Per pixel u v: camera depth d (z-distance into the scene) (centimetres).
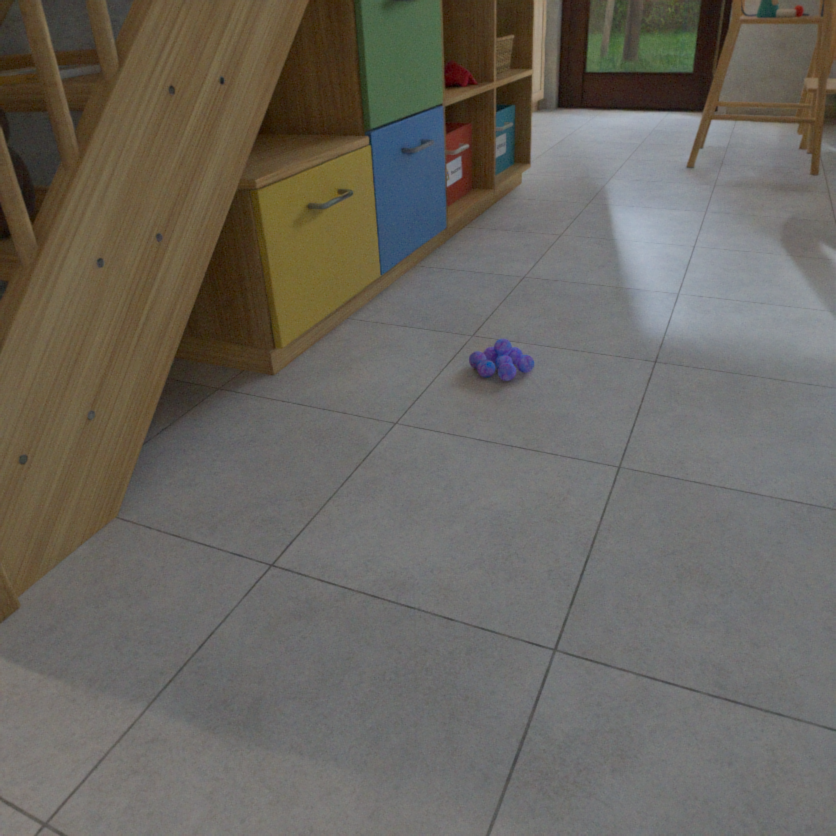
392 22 159.0
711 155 313.9
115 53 93.6
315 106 160.5
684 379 137.4
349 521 105.2
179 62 103.3
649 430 122.4
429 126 186.9
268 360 145.5
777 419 123.5
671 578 91.9
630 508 104.6
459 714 76.1
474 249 212.1
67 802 69.0
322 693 79.2
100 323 99.1
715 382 135.8
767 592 88.8
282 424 130.1
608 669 80.1
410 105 174.7
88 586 95.6
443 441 122.6
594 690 77.8
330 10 148.0
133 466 110.0
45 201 91.2
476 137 236.6
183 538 103.5
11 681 82.2
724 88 408.3
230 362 150.3
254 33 117.2
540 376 141.2
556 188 272.1
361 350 155.4
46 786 70.5
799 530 98.4
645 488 108.5
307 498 110.5
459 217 218.4
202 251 115.7
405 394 137.5
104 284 98.5
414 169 183.3
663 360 144.7
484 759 71.4
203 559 99.4
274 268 135.2
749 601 87.7
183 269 112.4
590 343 153.1
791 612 85.7
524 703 76.8
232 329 145.3
